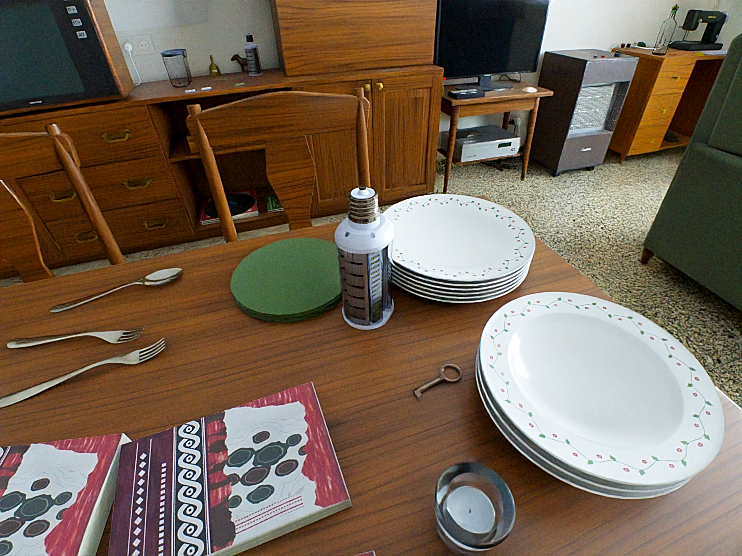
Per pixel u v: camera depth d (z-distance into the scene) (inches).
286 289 20.95
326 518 12.31
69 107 59.16
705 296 62.46
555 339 16.17
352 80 69.20
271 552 11.55
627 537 11.46
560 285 21.38
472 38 80.06
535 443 11.71
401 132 78.68
